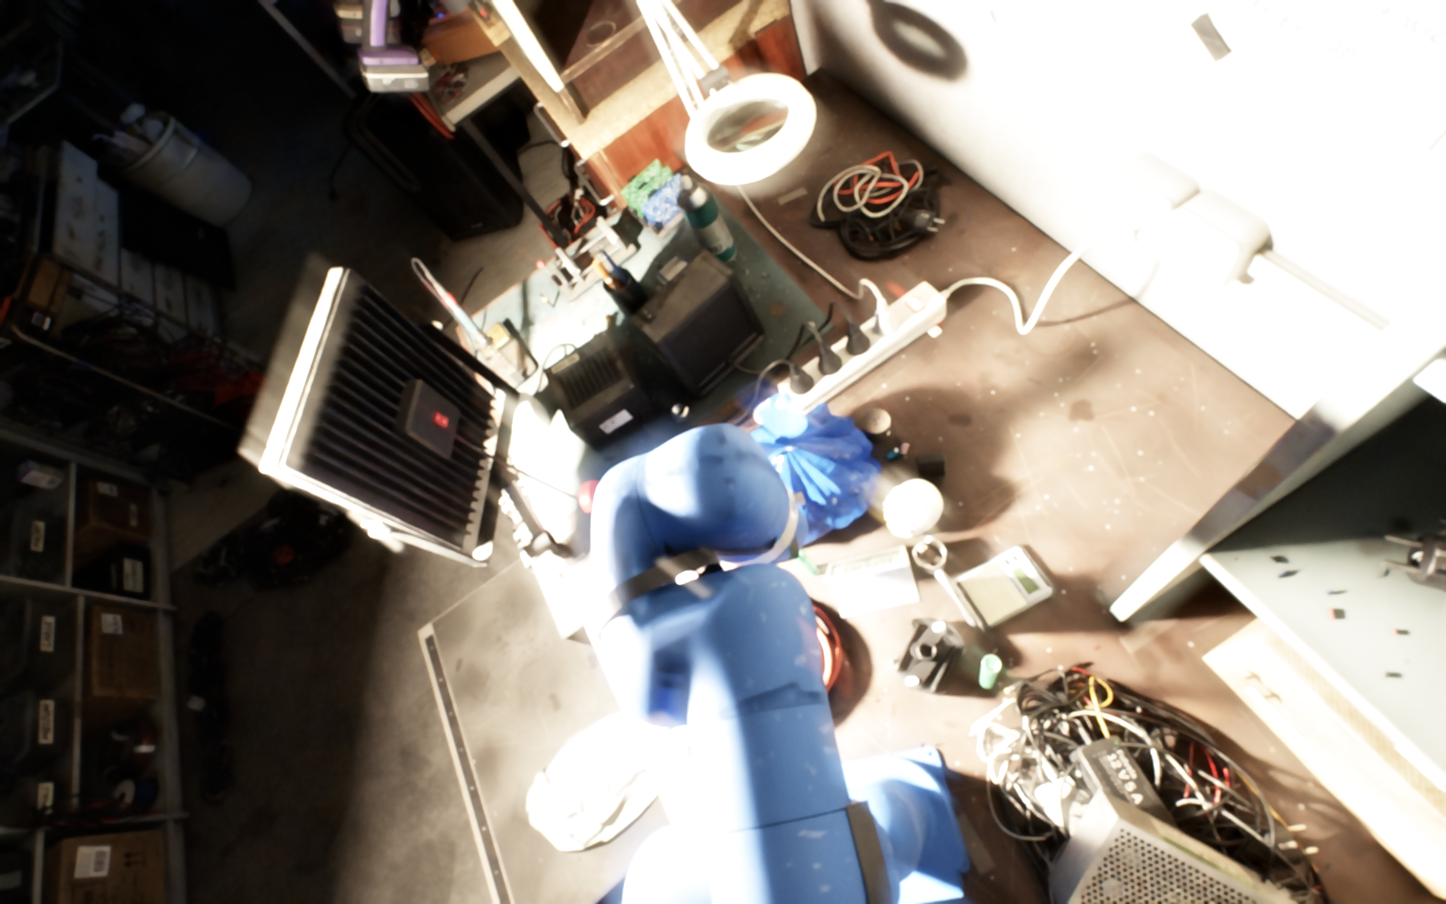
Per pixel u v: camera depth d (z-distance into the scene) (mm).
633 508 408
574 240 2638
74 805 1857
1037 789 748
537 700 1753
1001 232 1067
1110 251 936
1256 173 665
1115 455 870
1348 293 658
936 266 1080
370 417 772
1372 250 611
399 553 2332
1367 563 480
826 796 321
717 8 1336
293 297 3212
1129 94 740
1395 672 450
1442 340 247
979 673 815
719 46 1313
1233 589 510
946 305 1044
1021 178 1012
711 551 413
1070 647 795
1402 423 509
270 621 2392
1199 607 771
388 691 2109
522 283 1387
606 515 411
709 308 995
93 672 2188
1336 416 313
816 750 331
